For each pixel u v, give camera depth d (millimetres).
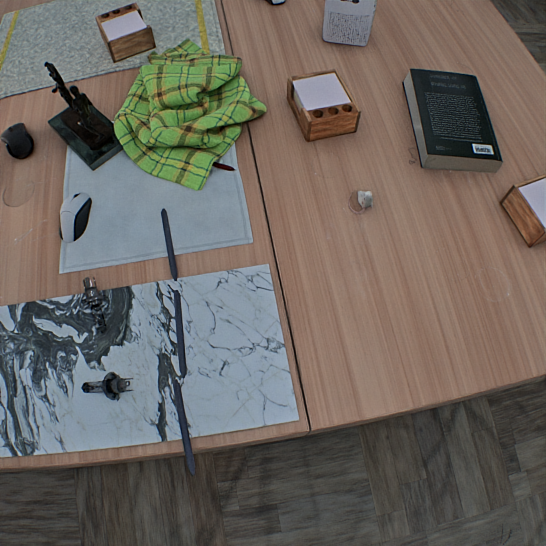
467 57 980
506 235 771
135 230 779
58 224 788
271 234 775
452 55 981
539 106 915
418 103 852
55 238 776
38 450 618
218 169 832
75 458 617
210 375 670
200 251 761
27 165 850
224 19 1036
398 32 1014
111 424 638
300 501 1275
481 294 723
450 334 695
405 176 826
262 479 1305
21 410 643
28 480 1289
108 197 810
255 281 735
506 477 1282
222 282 735
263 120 886
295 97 871
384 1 1073
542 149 860
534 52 2153
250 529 1240
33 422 636
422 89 870
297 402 654
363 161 840
